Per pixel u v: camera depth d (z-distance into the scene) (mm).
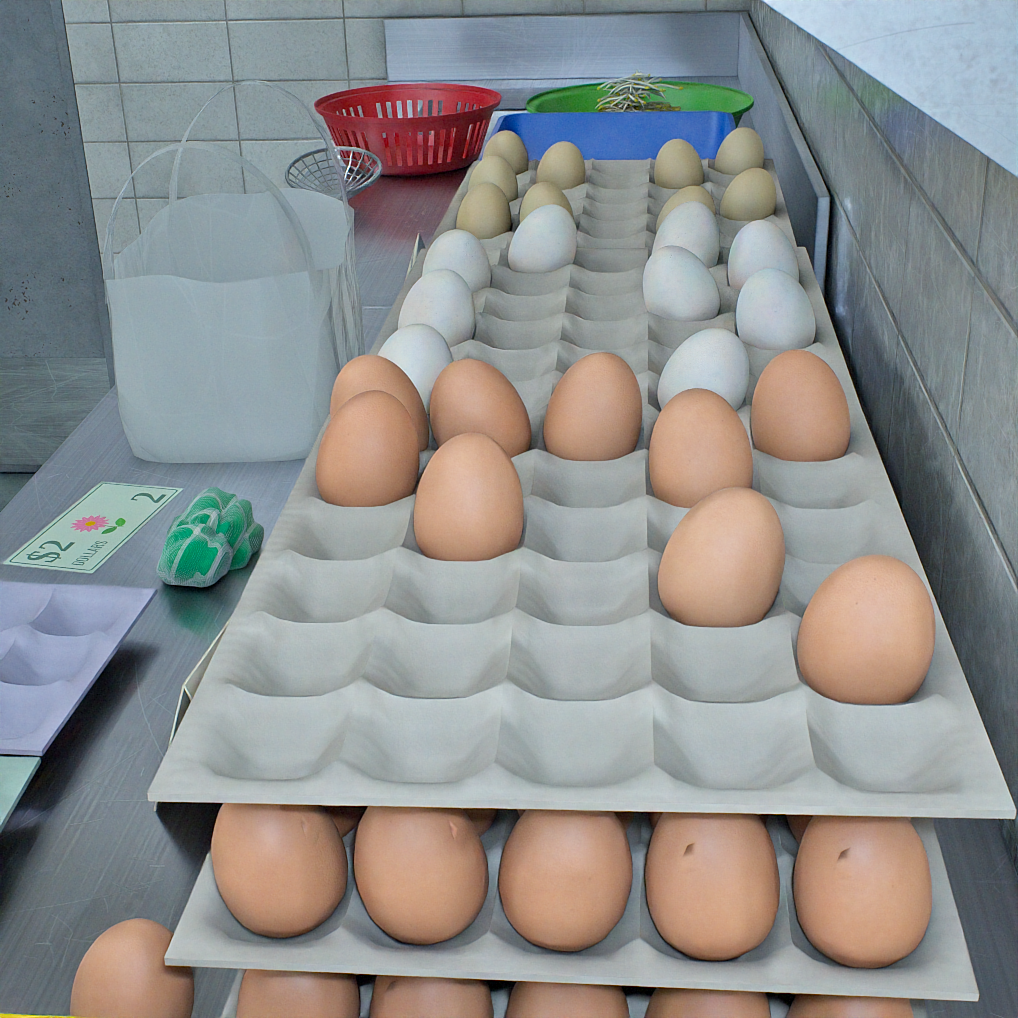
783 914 494
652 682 490
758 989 464
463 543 581
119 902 638
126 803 701
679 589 537
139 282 995
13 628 806
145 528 968
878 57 424
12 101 2688
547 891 471
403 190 1788
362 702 490
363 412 627
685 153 1187
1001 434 694
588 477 663
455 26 2440
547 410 679
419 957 478
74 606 846
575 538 618
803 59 1579
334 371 1054
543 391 770
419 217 1670
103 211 2651
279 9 2473
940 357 838
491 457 583
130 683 797
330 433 633
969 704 481
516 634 528
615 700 489
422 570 580
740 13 2391
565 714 489
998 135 431
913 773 472
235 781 456
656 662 514
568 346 816
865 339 1120
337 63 2503
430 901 477
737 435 621
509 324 865
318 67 2509
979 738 464
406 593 567
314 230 1224
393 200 1745
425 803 445
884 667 480
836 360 790
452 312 823
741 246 901
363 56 2495
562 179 1193
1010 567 675
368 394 633
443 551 585
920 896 466
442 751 489
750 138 1222
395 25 2447
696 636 530
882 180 1048
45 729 723
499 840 527
